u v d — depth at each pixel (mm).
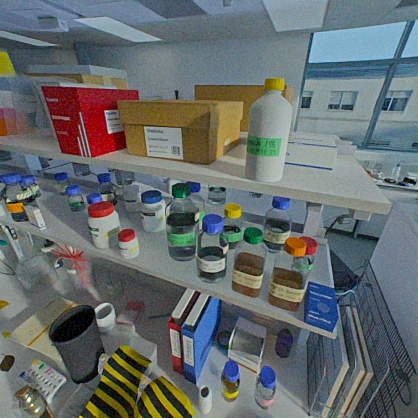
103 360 781
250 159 394
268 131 356
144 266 633
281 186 382
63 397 787
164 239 753
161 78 4028
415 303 672
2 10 2688
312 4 2121
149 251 694
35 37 3795
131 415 686
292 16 2414
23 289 1194
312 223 729
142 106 479
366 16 2446
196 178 438
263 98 355
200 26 2793
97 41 3780
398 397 694
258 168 388
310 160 465
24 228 803
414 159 3092
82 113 480
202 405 723
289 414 754
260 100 356
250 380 832
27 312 1073
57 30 2864
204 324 771
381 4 2167
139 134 518
